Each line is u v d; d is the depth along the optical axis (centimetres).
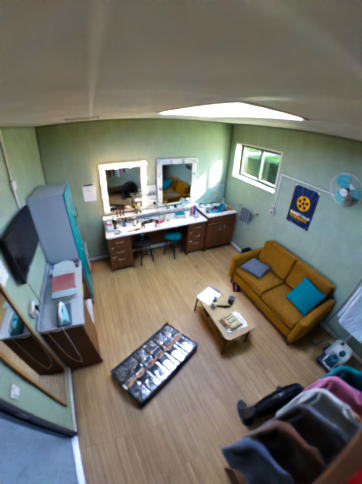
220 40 21.1
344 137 176.3
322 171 215.4
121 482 97.8
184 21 16.6
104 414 151.3
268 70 30.9
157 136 311.8
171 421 150.9
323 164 211.7
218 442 132.0
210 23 16.7
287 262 269.9
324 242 231.4
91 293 278.4
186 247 394.9
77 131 257.7
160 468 111.4
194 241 393.0
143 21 16.5
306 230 256.2
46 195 193.2
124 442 129.7
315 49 18.0
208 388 182.2
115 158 302.4
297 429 64.2
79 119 185.5
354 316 158.9
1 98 41.3
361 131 87.7
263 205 329.6
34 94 46.0
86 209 322.8
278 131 263.4
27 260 147.8
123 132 286.9
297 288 237.8
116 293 305.1
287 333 218.8
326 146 201.3
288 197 276.5
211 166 382.2
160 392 177.7
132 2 12.6
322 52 18.2
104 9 13.1
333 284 223.8
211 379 191.4
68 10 12.3
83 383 177.3
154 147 319.4
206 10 14.1
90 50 23.1
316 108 59.3
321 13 10.6
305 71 26.9
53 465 99.1
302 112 76.8
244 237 394.9
